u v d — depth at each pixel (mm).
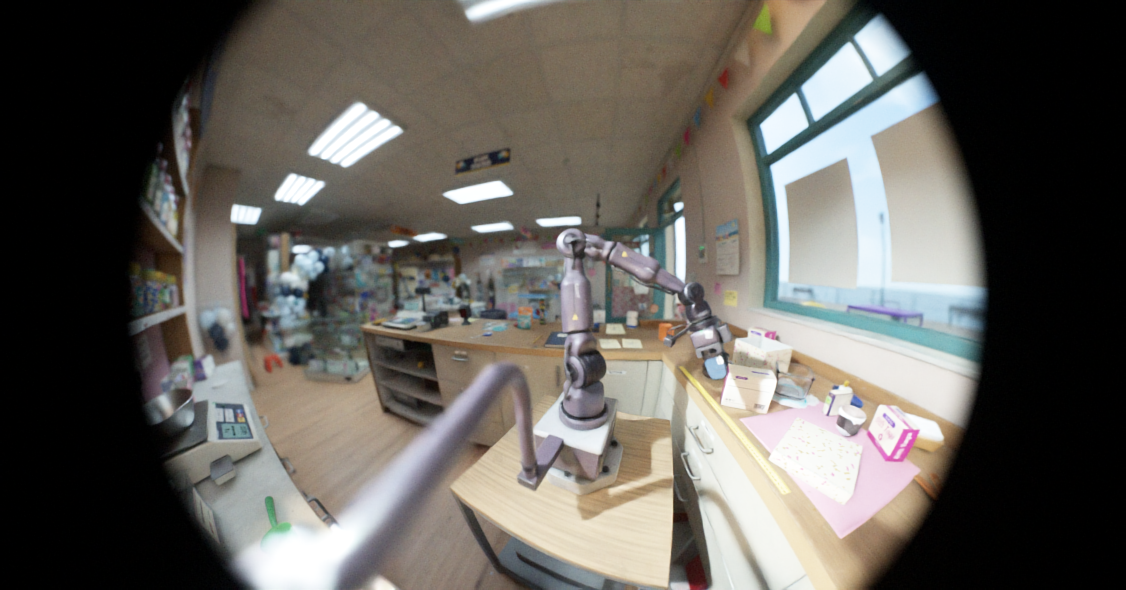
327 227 3465
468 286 6917
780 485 168
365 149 1418
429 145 1767
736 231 1020
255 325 3117
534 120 1612
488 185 2923
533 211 4620
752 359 567
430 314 1414
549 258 6598
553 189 3378
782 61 308
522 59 911
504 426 1143
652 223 2989
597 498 353
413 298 5355
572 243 444
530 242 6656
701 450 413
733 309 1114
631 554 210
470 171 1859
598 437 381
